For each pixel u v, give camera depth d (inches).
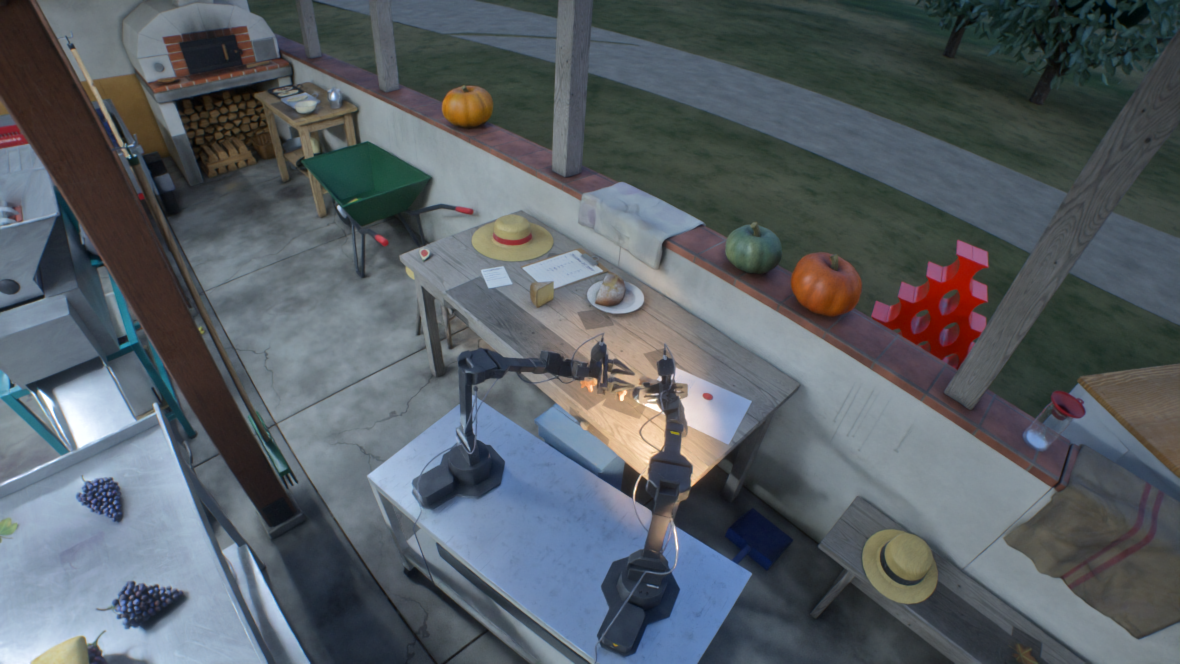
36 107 38.30
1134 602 54.53
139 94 178.36
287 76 180.73
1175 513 53.99
